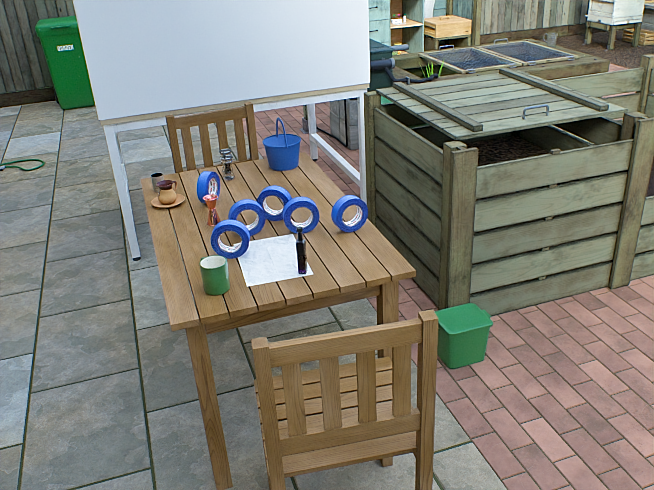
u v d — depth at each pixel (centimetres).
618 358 271.2
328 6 341.7
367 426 163.2
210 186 256.7
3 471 231.9
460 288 285.5
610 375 262.0
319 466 169.1
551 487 213.9
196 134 574.0
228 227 208.2
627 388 254.6
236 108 324.1
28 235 406.9
